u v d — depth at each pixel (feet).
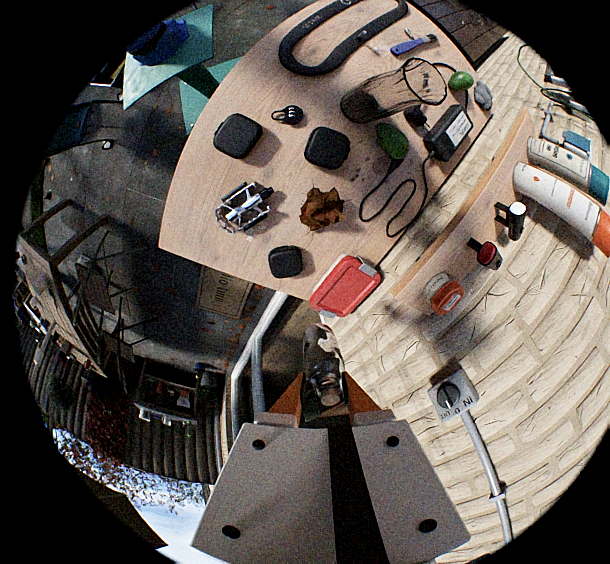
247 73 0.476
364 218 1.352
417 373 1.103
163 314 4.523
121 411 3.154
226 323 5.495
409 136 0.957
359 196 1.225
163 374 6.654
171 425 4.986
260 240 1.262
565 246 0.396
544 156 0.313
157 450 3.394
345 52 0.460
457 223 0.715
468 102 0.693
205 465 4.538
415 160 1.094
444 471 0.579
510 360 0.616
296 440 0.216
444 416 0.711
